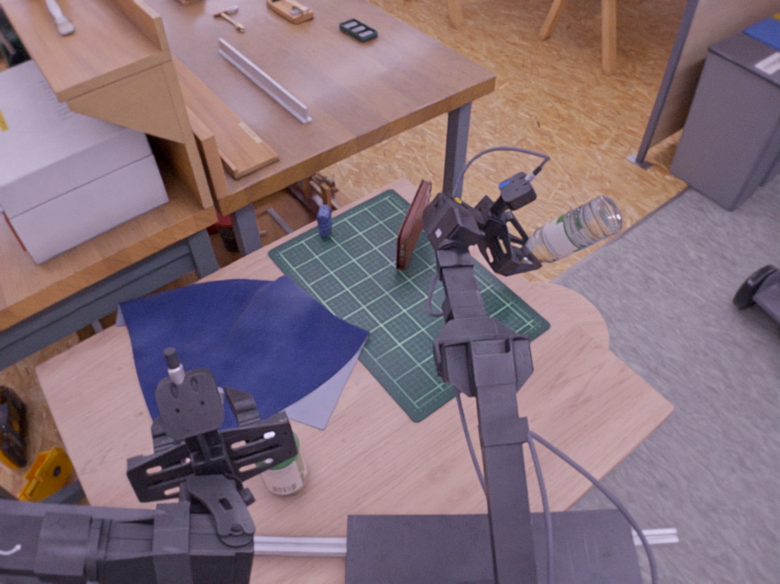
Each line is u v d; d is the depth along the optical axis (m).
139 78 0.817
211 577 0.421
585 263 2.098
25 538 0.394
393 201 1.217
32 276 0.946
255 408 0.562
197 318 1.028
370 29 1.459
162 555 0.402
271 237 1.954
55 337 1.046
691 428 1.675
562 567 0.733
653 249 2.138
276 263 1.113
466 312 0.742
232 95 1.294
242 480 0.545
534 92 2.814
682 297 1.991
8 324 0.926
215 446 0.492
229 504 0.455
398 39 1.442
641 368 1.813
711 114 2.116
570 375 0.949
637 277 2.052
